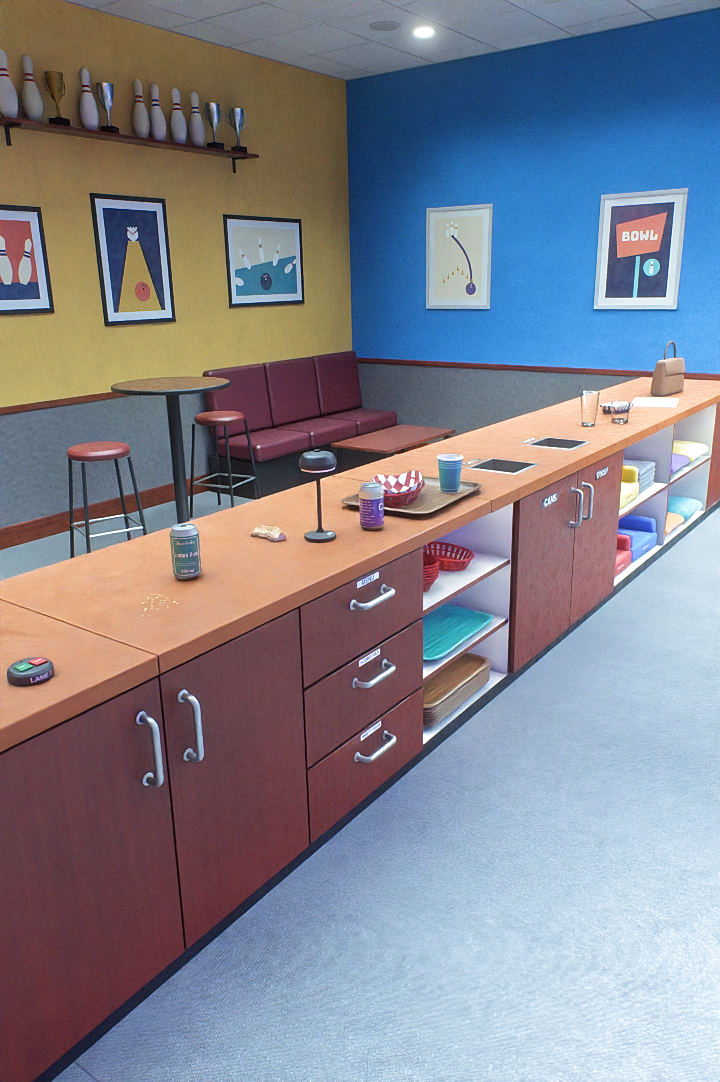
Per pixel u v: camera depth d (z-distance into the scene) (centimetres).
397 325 795.9
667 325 651.7
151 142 586.1
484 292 734.1
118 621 169.1
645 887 196.1
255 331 720.4
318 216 762.4
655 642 323.6
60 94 531.5
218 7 553.3
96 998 155.5
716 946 179.2
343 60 693.1
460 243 736.0
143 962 163.9
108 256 590.6
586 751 251.3
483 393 760.0
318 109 740.5
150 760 156.6
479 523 280.2
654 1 563.1
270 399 727.1
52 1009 147.5
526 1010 164.4
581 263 678.8
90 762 145.2
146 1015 165.2
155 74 599.8
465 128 708.3
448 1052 156.1
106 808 149.9
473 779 238.4
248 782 181.1
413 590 224.8
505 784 235.9
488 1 552.3
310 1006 166.2
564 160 666.8
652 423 373.4
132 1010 166.3
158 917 165.2
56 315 566.0
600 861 204.8
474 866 203.8
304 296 764.1
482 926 185.3
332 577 193.4
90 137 562.6
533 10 573.8
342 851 209.9
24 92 515.4
